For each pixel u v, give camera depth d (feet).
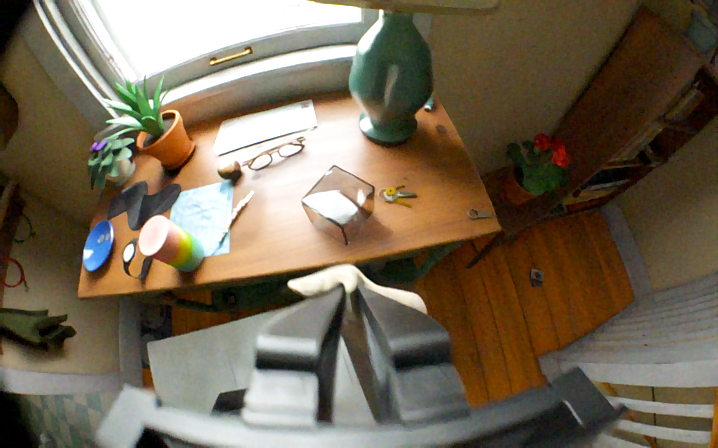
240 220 1.304
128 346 2.702
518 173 2.657
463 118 2.537
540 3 1.246
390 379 0.217
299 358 0.198
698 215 2.099
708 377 0.602
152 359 1.171
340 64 1.562
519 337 3.410
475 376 3.168
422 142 1.583
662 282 2.959
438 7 0.568
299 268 1.209
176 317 3.312
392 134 1.511
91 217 2.225
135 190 1.326
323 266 1.229
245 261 1.206
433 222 1.336
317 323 0.257
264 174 1.444
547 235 4.206
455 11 0.587
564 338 3.362
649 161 2.270
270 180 1.423
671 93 1.074
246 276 1.175
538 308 3.612
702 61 0.604
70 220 2.011
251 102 1.739
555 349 3.290
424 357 0.211
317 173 1.451
